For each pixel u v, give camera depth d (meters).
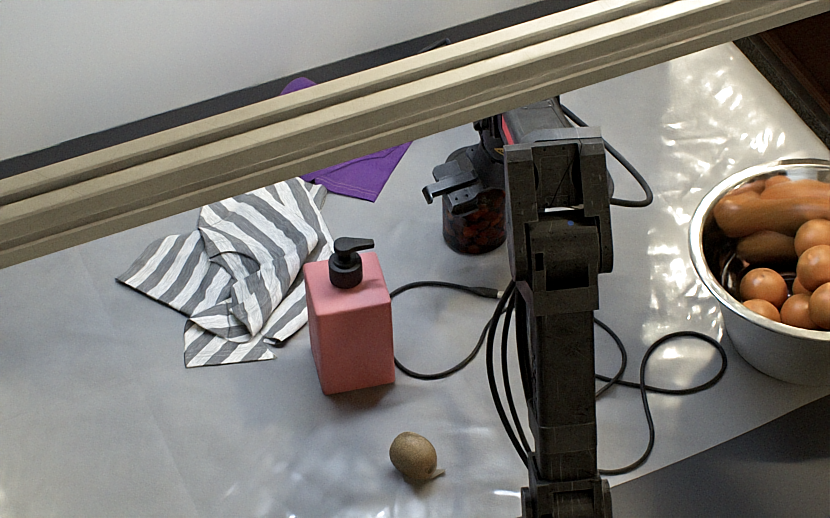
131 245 2.180
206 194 1.248
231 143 1.239
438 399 2.006
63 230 1.222
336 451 1.961
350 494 1.922
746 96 2.324
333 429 1.982
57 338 2.083
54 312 2.110
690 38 1.340
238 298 2.089
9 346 2.077
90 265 2.159
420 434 1.974
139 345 2.070
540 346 1.681
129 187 1.217
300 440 1.973
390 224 2.191
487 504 1.908
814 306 1.980
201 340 2.071
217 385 2.028
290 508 1.912
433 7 2.409
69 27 2.201
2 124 2.254
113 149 1.238
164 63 2.292
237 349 2.060
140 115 2.331
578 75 1.317
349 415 1.995
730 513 1.893
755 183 2.049
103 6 2.201
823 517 1.886
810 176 2.056
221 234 2.144
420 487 1.923
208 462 1.955
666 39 1.339
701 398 1.997
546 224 1.641
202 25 2.278
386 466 1.946
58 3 2.173
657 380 2.016
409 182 2.241
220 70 2.335
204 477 1.941
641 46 1.334
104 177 1.219
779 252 2.100
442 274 2.134
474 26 2.442
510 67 1.286
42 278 2.147
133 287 2.124
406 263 2.144
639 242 2.160
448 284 2.114
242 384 2.028
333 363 1.978
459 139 2.291
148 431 1.986
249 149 1.237
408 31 2.418
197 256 2.138
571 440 1.723
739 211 2.052
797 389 2.001
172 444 1.974
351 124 1.260
